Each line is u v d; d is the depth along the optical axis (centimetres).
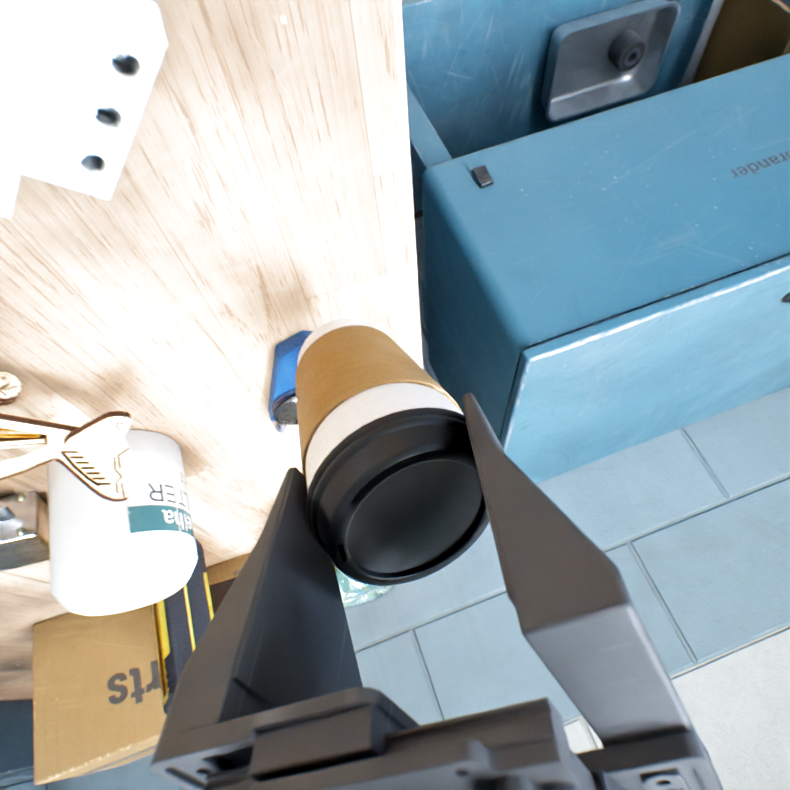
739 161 60.3
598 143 63.4
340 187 22.7
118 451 26.1
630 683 10.9
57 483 30.3
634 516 93.5
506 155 63.7
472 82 98.3
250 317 27.5
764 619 84.5
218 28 16.3
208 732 11.9
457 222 59.5
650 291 52.9
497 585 89.9
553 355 50.5
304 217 23.4
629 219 57.5
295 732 11.0
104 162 14.2
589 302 52.9
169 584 30.4
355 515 15.7
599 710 11.6
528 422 63.6
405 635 87.4
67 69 11.6
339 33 17.6
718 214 56.9
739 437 98.7
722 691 80.5
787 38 105.3
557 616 9.8
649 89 107.5
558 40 93.5
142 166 19.0
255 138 19.6
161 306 24.8
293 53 17.6
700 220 56.7
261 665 13.6
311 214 23.4
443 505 17.0
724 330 60.6
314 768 10.5
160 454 32.4
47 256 20.7
